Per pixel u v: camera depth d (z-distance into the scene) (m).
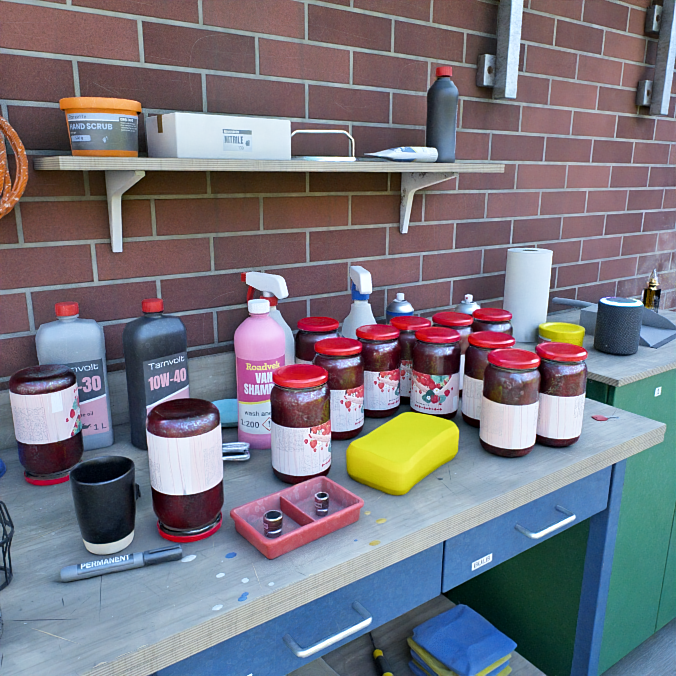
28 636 0.623
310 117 1.274
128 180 0.963
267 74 1.200
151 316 1.017
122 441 1.076
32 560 0.745
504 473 0.968
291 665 0.801
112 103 0.903
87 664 0.588
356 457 0.919
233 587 0.699
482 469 0.981
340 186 1.353
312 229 1.335
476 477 0.955
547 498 1.071
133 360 1.004
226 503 0.876
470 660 1.365
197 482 0.759
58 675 0.575
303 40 1.228
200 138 0.989
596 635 1.297
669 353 1.481
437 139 1.327
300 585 0.713
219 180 1.190
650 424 1.161
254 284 1.197
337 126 1.316
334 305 1.413
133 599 0.678
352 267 1.282
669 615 1.765
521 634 1.649
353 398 1.061
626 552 1.518
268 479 0.945
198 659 0.713
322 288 1.384
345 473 0.965
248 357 1.005
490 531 0.994
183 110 1.122
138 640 0.619
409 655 1.519
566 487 1.099
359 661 1.499
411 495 0.900
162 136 1.003
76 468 0.759
